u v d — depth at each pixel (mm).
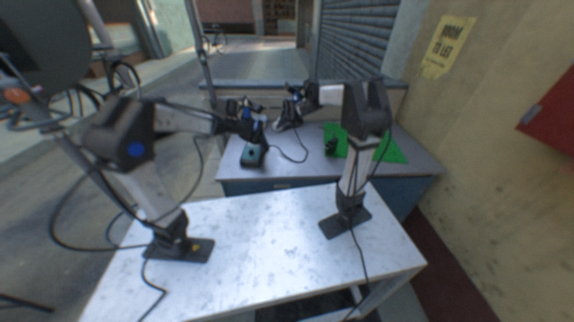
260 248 565
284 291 479
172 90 3886
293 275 509
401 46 1200
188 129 460
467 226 799
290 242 582
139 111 325
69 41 738
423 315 1045
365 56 1883
